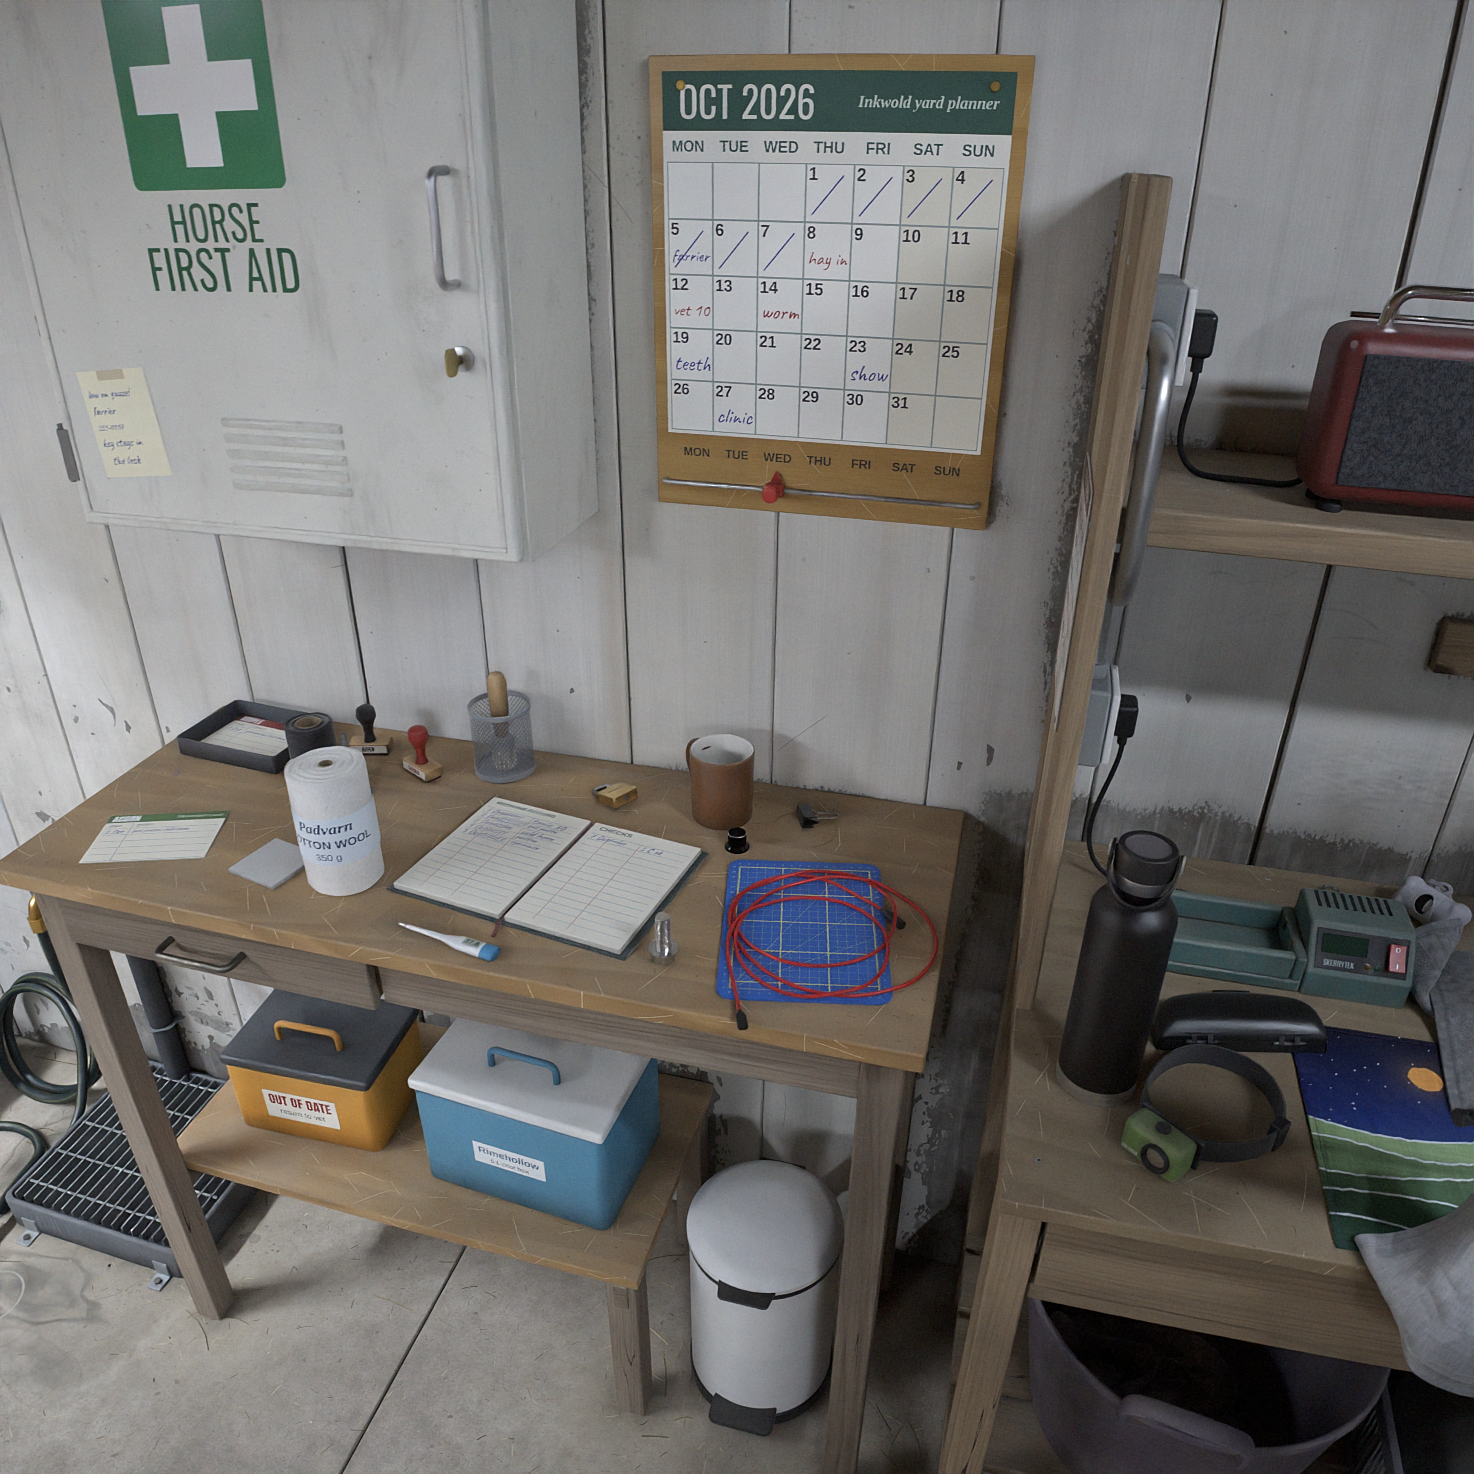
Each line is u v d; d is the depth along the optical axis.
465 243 1.018
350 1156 1.613
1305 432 0.954
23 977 2.111
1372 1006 1.116
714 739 1.383
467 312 1.048
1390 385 0.871
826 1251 1.474
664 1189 1.573
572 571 1.400
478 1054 1.532
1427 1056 1.048
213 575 1.550
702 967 1.139
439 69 0.950
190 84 1.010
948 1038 1.595
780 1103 1.743
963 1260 1.668
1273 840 1.323
